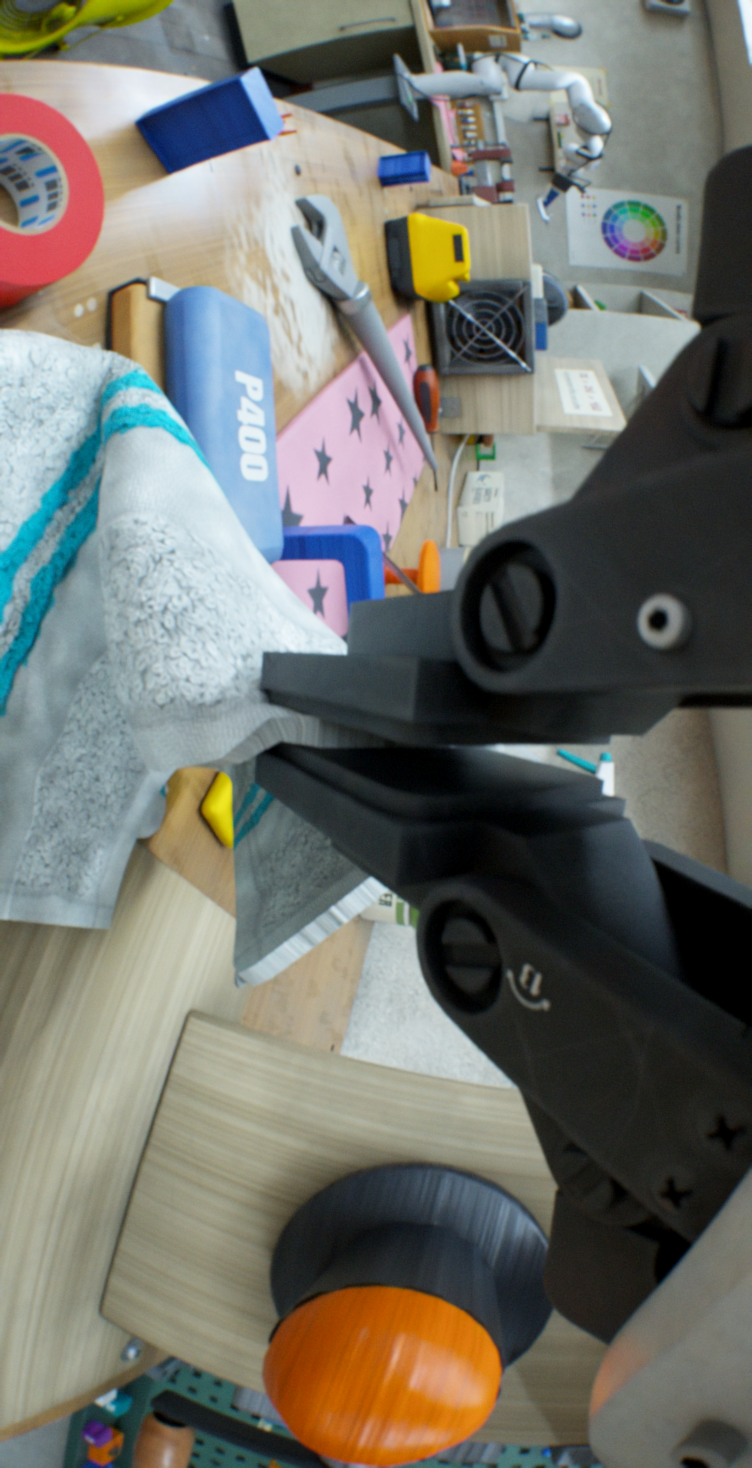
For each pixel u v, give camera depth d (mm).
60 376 75
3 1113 93
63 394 78
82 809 124
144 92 83
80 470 92
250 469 157
